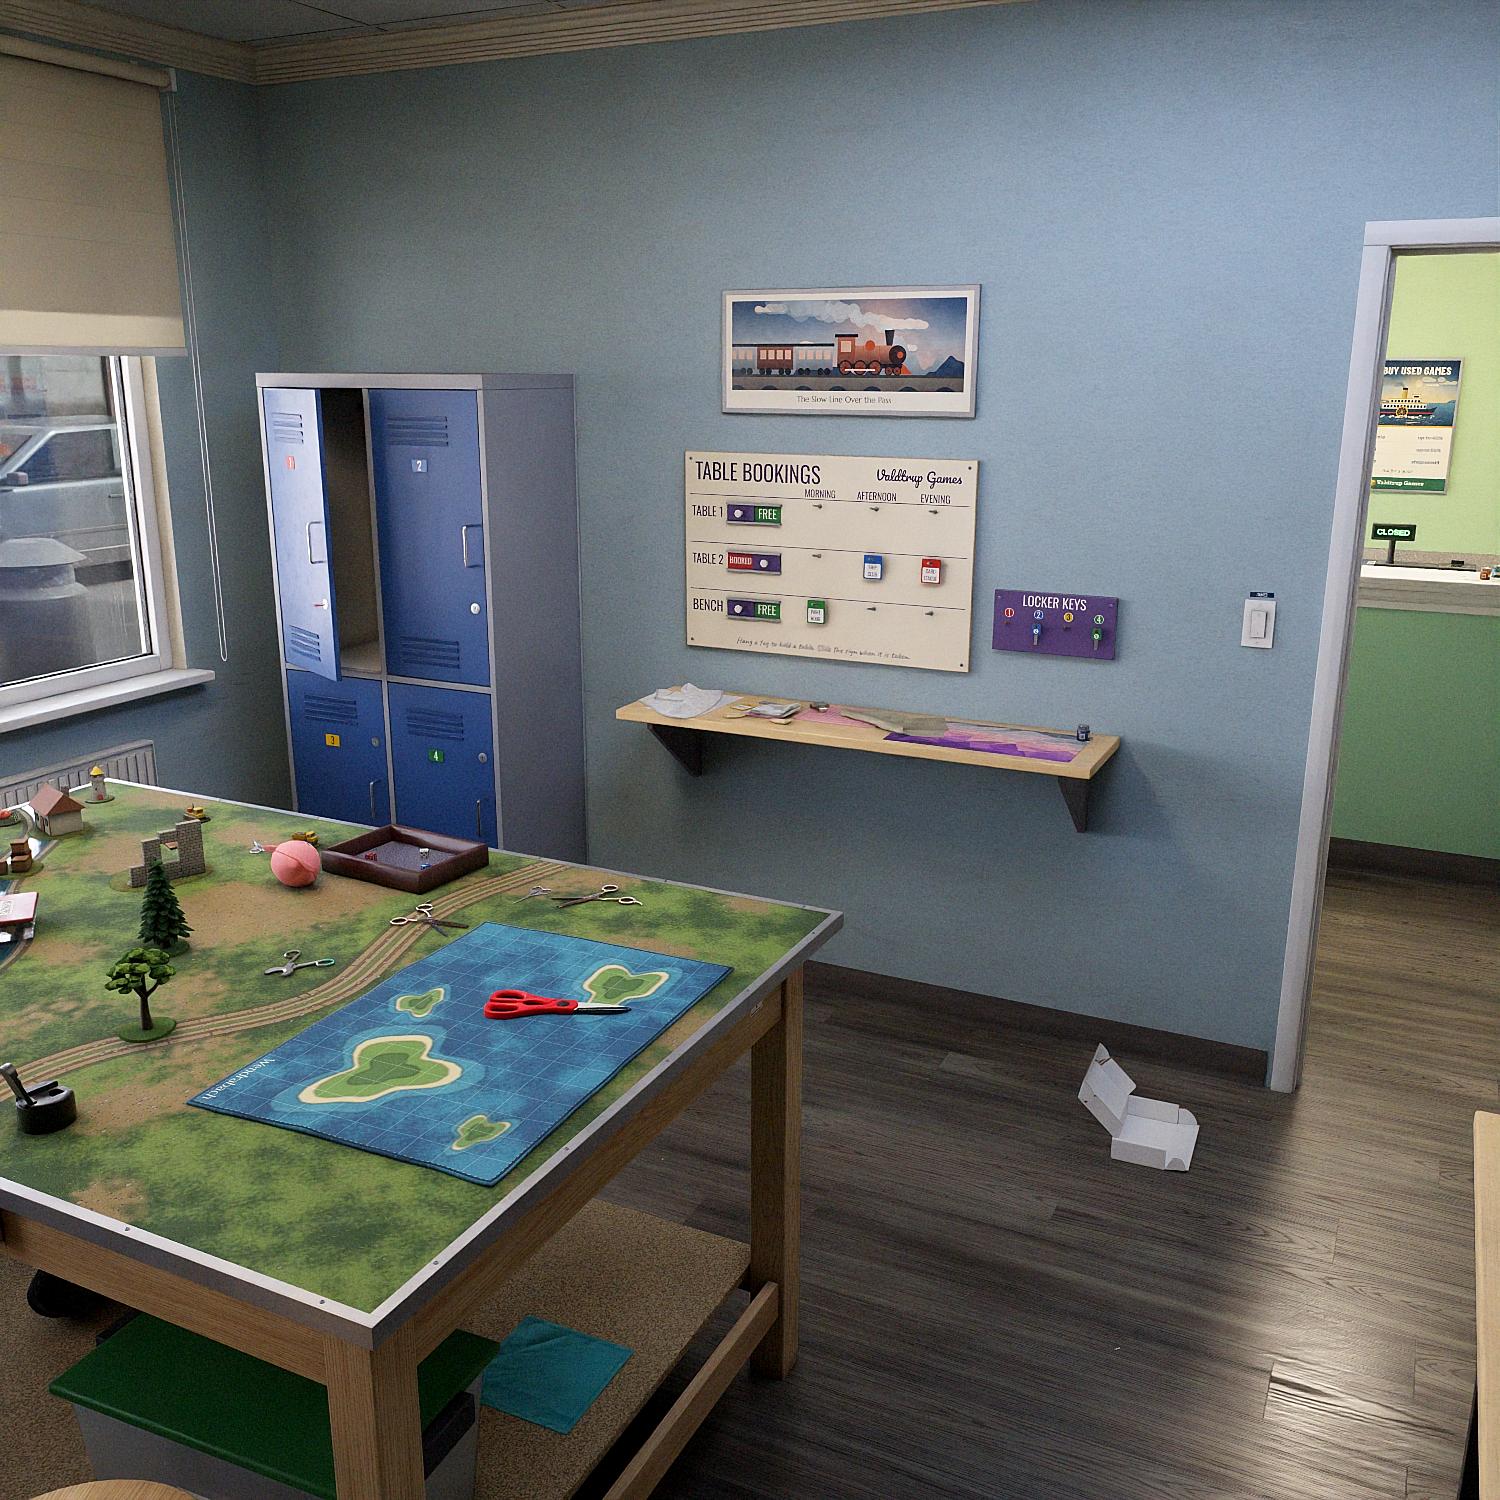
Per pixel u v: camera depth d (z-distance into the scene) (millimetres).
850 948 4137
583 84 3873
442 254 4203
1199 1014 3712
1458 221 3030
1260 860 3548
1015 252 3467
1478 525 6570
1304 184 3155
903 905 4026
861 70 3530
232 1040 1981
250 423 4497
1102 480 3503
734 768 4169
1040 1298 2838
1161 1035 3769
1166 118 3248
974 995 3988
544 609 4088
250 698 4635
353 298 4384
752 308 3790
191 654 4392
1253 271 3242
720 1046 2201
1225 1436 2474
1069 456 3525
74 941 2318
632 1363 2319
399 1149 1699
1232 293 3273
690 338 3909
